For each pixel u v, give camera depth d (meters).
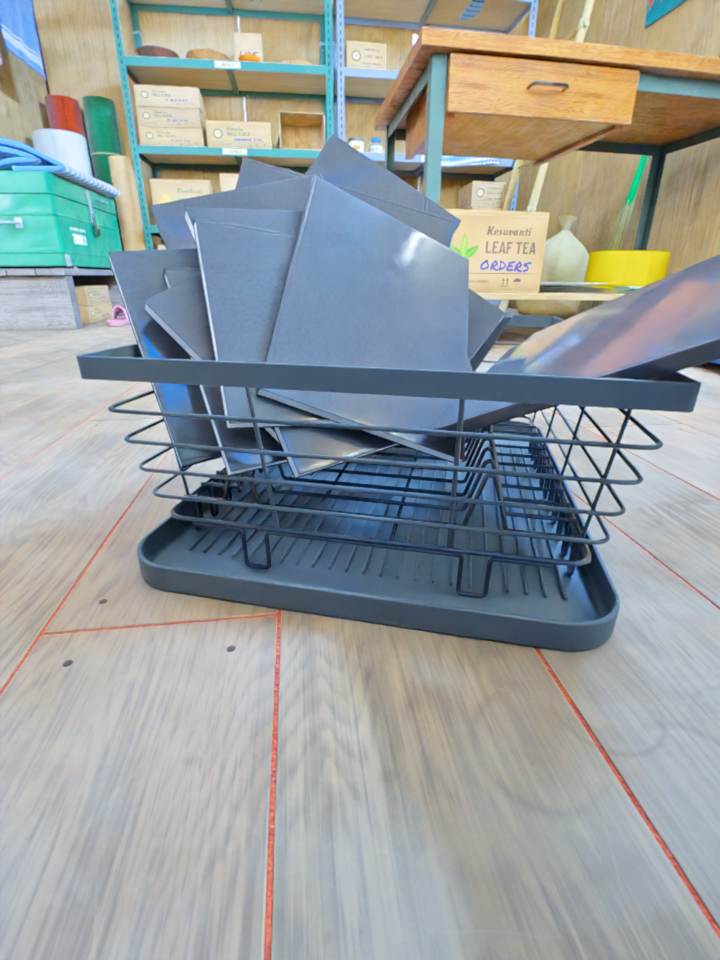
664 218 2.068
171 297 0.327
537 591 0.345
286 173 0.461
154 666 0.279
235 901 0.172
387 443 0.359
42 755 0.225
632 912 0.169
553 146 1.522
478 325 0.496
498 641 0.299
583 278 2.480
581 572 0.367
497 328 0.558
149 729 0.239
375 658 0.286
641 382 0.226
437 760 0.225
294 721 0.245
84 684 0.265
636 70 1.209
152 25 2.750
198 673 0.274
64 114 2.696
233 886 0.176
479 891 0.175
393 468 0.565
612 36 2.304
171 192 2.804
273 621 0.316
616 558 0.389
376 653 0.290
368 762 0.224
